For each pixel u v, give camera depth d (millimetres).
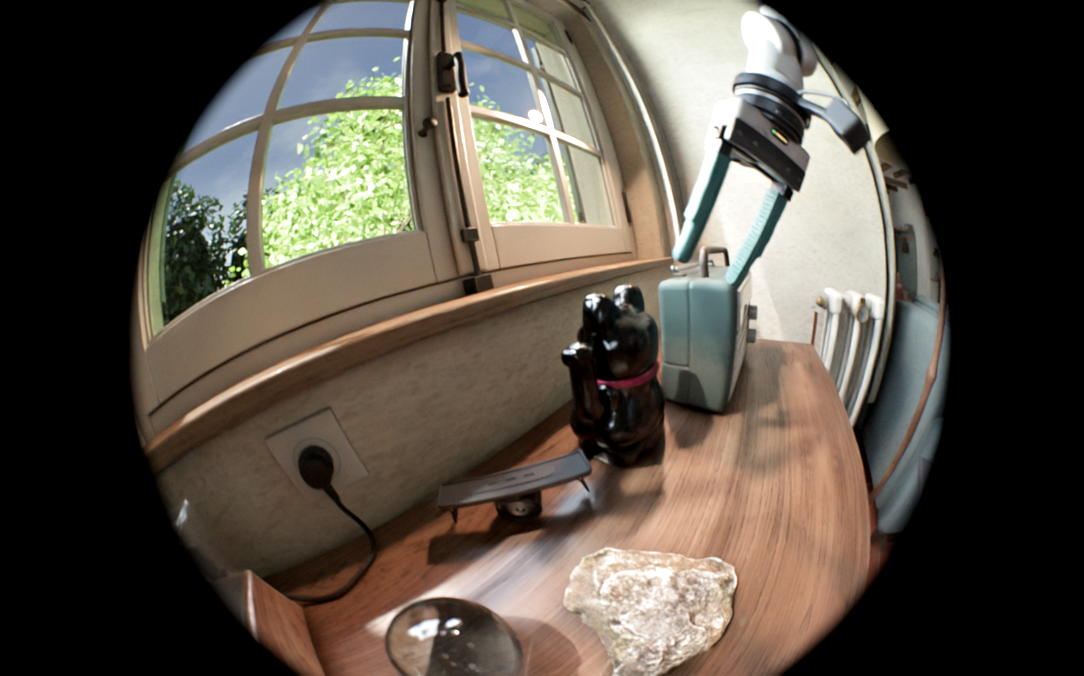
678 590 76
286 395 117
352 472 174
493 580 130
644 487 196
